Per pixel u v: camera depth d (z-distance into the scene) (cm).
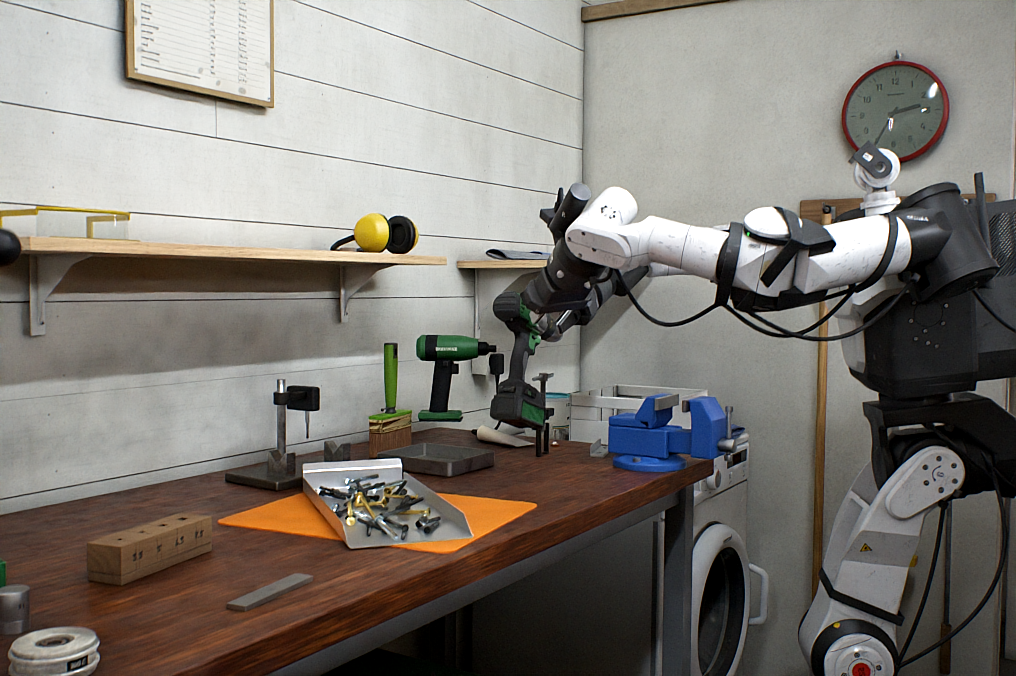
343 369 207.1
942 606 245.1
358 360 211.1
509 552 133.3
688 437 181.2
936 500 160.5
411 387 227.2
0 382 144.0
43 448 150.1
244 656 93.2
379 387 217.4
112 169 158.4
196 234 173.2
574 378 294.5
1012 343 157.1
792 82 259.3
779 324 263.9
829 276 136.0
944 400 163.4
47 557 122.0
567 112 284.9
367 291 212.8
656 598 216.8
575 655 228.5
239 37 176.7
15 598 95.4
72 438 154.2
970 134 237.2
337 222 203.9
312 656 107.4
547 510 149.6
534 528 138.9
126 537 114.6
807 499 261.9
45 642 86.2
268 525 138.1
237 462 183.2
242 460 184.3
